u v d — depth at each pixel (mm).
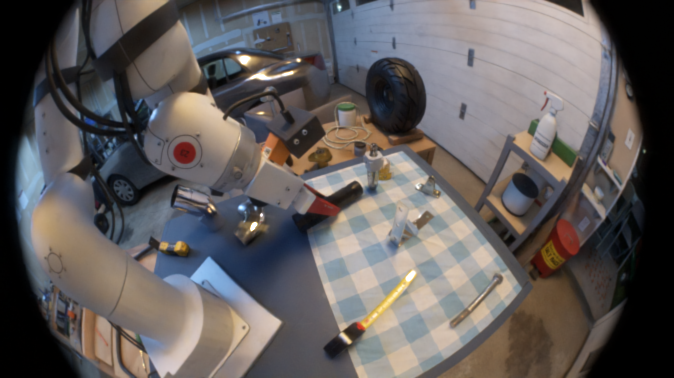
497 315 168
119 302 72
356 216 345
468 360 594
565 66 369
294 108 230
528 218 675
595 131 300
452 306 203
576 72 299
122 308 73
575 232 547
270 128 224
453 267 244
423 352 168
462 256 253
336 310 231
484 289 197
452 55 1317
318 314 230
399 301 227
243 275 282
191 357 120
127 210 1956
